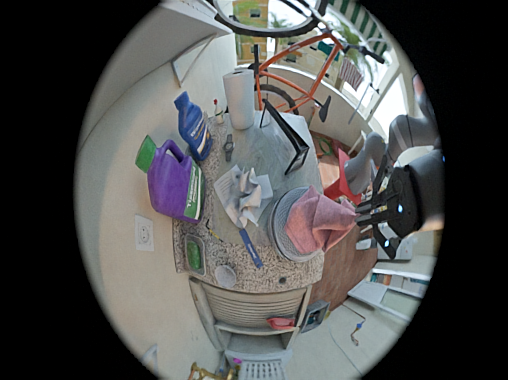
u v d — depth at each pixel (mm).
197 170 276
